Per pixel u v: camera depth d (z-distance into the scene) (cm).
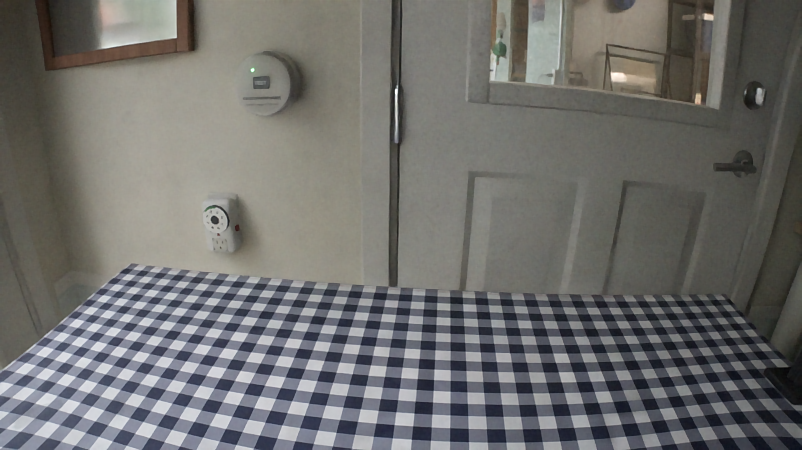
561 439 42.6
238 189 91.1
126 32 78.8
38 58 83.5
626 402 46.8
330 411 47.2
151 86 84.5
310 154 87.2
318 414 46.6
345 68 80.7
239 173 89.8
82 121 88.4
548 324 63.2
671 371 51.0
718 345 54.9
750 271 86.0
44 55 80.8
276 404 47.6
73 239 100.4
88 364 49.6
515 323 63.6
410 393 50.3
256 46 80.3
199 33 80.0
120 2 76.4
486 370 54.1
